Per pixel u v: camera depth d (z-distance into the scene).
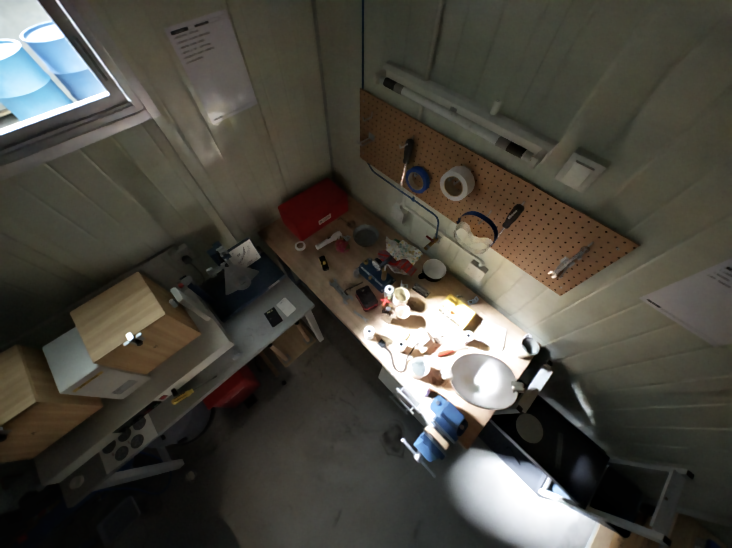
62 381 0.927
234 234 1.492
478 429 1.092
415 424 1.841
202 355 1.245
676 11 0.479
